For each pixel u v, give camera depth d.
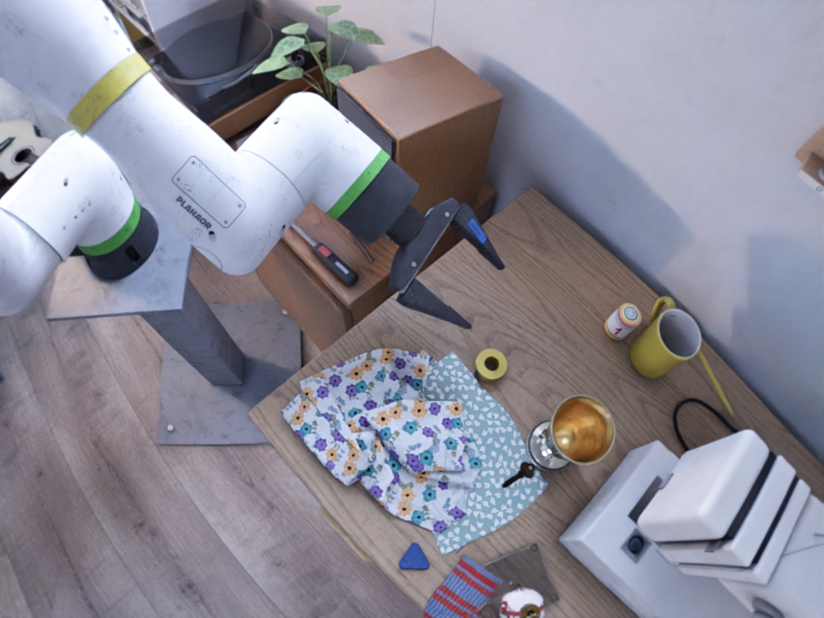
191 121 0.409
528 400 0.650
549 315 0.712
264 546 1.186
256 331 1.464
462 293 0.721
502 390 0.655
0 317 1.432
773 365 0.642
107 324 1.454
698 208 0.612
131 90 0.353
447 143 0.692
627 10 0.495
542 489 0.593
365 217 0.531
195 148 0.407
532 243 0.770
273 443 0.605
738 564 0.300
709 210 0.597
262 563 1.163
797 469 0.604
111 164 0.607
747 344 0.671
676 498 0.375
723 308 0.677
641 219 0.719
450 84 0.679
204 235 0.447
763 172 0.487
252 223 0.461
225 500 1.235
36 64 0.294
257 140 0.476
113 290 0.721
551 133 0.756
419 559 0.543
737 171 0.520
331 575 1.163
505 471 0.603
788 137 0.433
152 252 0.757
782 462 0.330
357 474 0.570
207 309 1.111
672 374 0.676
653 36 0.493
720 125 0.500
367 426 0.614
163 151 0.388
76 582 1.068
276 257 0.960
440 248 0.930
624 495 0.508
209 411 1.338
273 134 0.476
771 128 0.444
